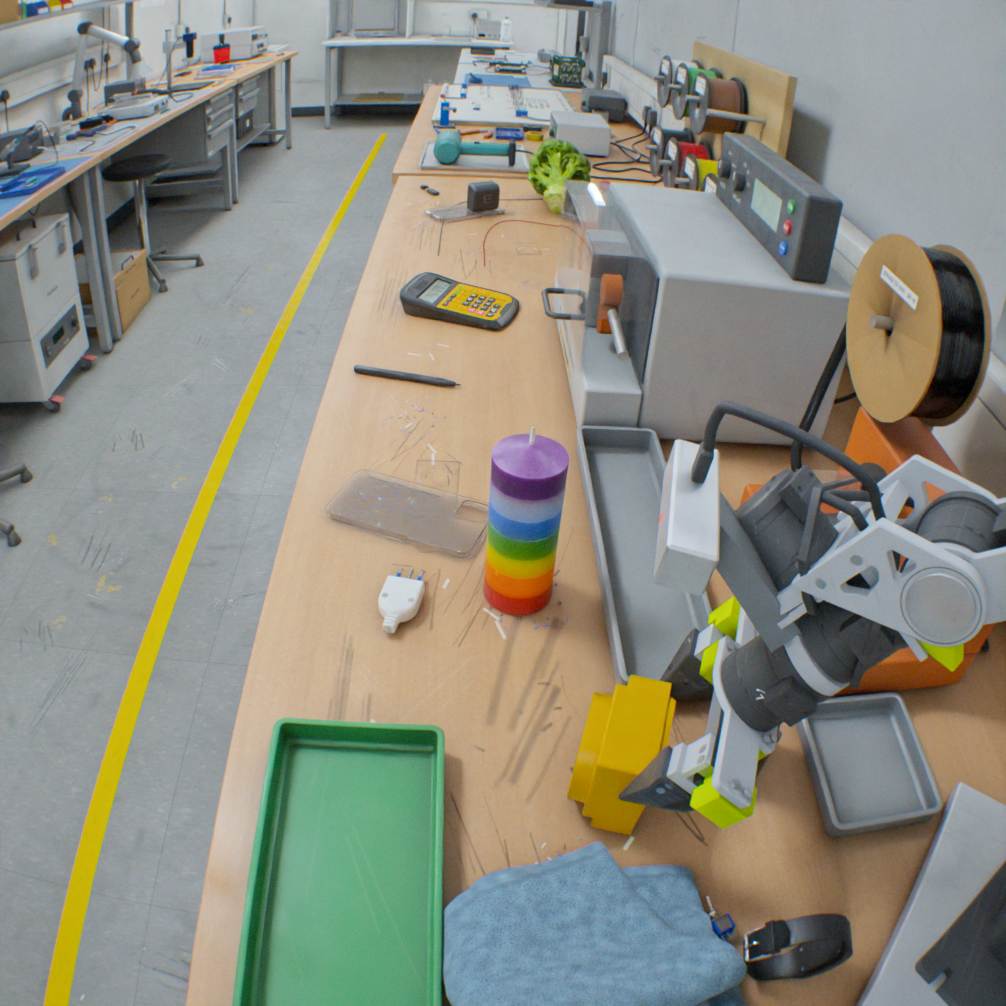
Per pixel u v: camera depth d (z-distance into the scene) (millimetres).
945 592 313
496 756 557
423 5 6027
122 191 4025
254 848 452
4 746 1382
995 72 658
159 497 2098
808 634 398
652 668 628
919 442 658
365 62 6345
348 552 722
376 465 832
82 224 2429
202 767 1433
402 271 1264
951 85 757
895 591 333
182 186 4205
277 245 3708
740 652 441
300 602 667
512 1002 335
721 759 398
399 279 1236
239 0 5472
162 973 1065
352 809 508
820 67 1128
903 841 492
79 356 2583
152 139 3490
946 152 799
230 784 516
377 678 608
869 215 1030
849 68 1025
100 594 1780
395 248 1351
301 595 674
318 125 6253
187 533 1987
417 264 1292
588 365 887
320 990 397
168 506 2069
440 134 1882
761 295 776
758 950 383
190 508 2069
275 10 5944
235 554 1939
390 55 6317
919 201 884
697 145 1491
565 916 427
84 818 1289
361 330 1083
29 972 994
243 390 2575
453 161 1839
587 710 595
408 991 403
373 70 6399
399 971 414
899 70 876
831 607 391
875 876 470
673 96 1469
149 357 2747
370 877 467
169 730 1494
